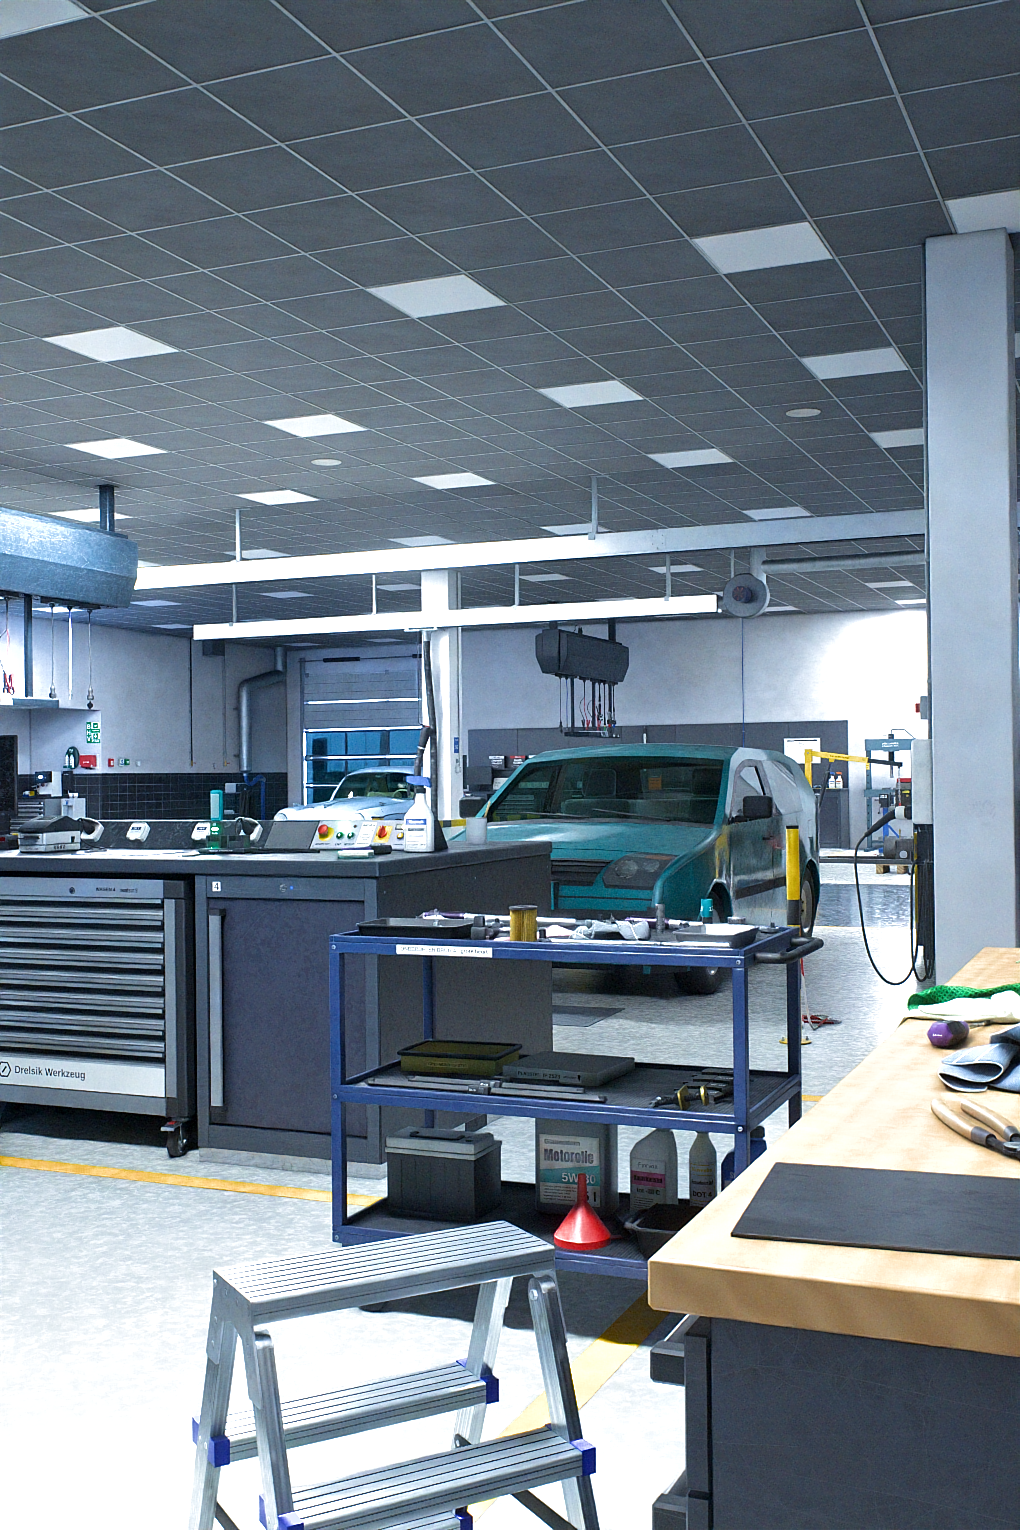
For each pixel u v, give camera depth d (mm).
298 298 8478
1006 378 7470
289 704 31649
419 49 5593
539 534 16871
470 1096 3510
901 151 6565
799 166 6714
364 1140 4886
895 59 5716
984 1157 1453
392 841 5562
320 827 5668
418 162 6621
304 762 31441
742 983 3262
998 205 7186
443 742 19568
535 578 20573
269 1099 5037
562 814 9474
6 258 7774
